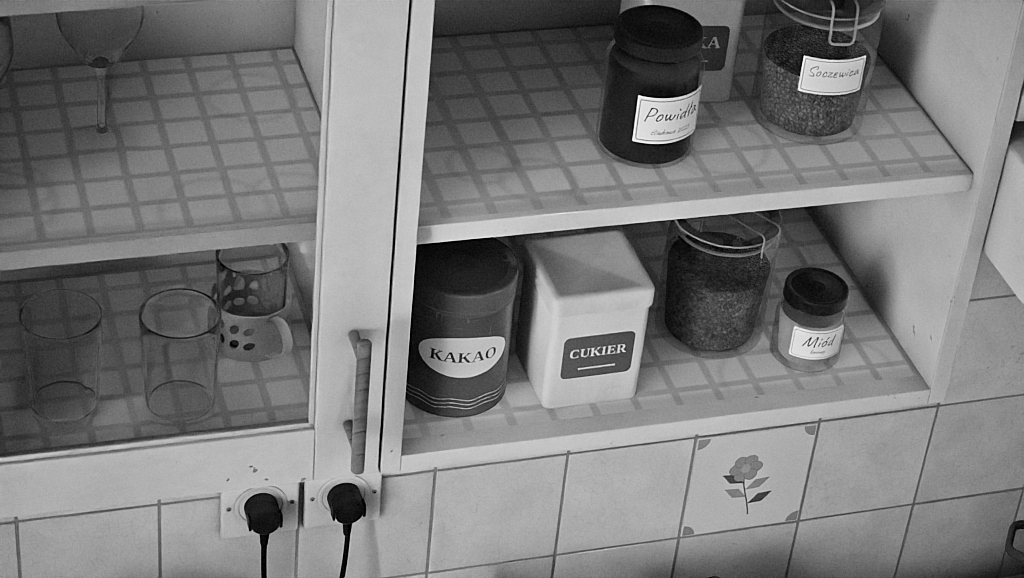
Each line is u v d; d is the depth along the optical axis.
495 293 1.964
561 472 2.497
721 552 2.648
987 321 2.547
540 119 2.010
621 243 2.056
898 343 2.179
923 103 2.081
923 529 2.726
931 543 2.745
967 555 2.778
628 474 2.529
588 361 2.032
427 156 1.947
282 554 2.454
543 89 2.051
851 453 2.611
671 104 1.920
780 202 1.955
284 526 2.418
